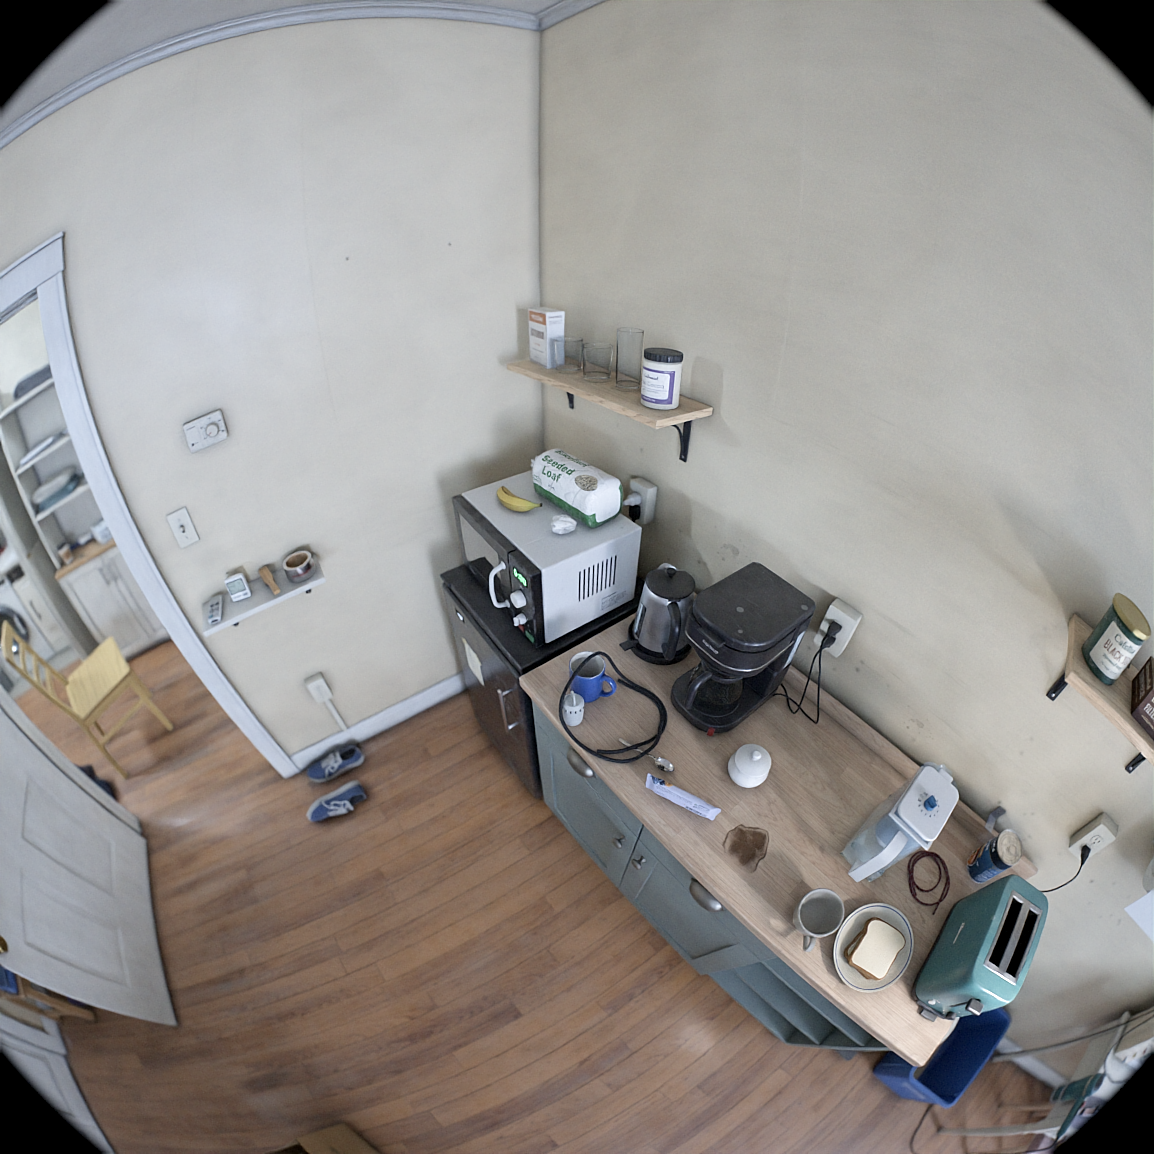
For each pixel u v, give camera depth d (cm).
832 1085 70.7
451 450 146.5
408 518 149.9
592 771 102.1
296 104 55.4
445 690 203.9
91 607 172.9
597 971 118.4
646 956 122.3
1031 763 58.8
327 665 157.9
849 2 21.0
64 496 142.6
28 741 73.8
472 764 181.9
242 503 110.0
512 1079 85.6
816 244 62.8
